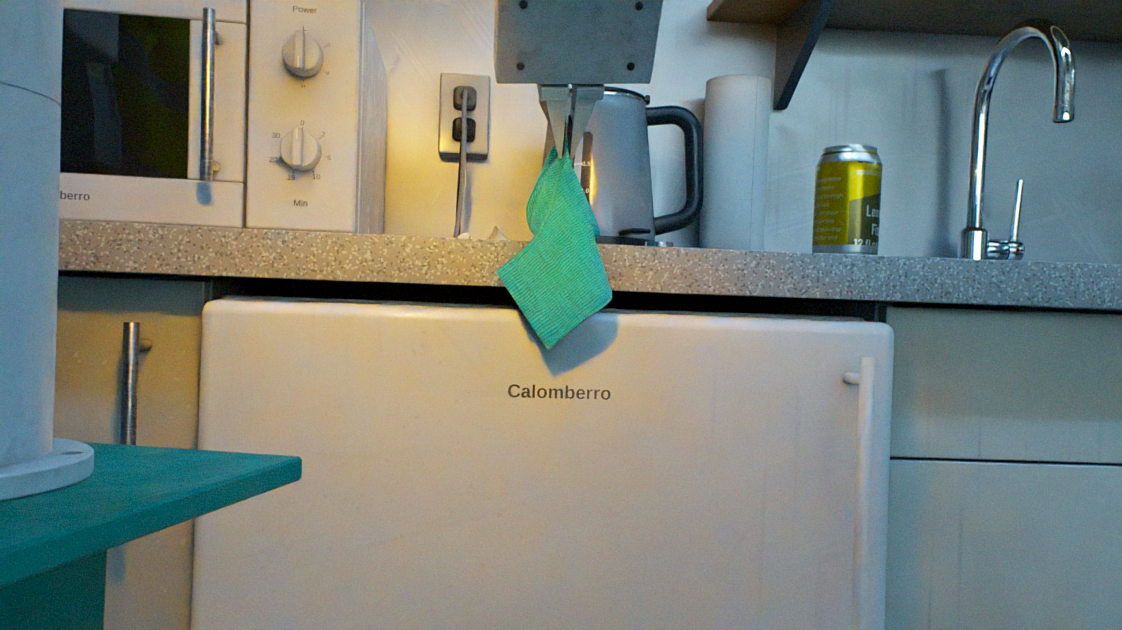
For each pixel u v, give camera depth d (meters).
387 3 1.381
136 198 0.964
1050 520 0.891
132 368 0.761
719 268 0.812
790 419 0.822
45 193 0.379
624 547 0.809
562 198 0.778
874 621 0.834
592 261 0.773
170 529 0.809
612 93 1.148
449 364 0.790
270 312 0.775
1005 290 0.839
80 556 0.316
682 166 1.432
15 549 0.290
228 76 0.970
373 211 1.181
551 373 0.799
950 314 0.877
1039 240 1.493
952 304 0.900
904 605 0.879
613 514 0.808
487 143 1.355
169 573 0.810
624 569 0.810
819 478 0.826
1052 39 1.233
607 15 0.699
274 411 0.776
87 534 0.319
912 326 0.873
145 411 0.805
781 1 1.331
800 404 0.823
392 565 0.789
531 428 0.799
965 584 0.884
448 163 1.395
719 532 0.818
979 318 0.880
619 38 0.713
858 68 1.456
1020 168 1.487
